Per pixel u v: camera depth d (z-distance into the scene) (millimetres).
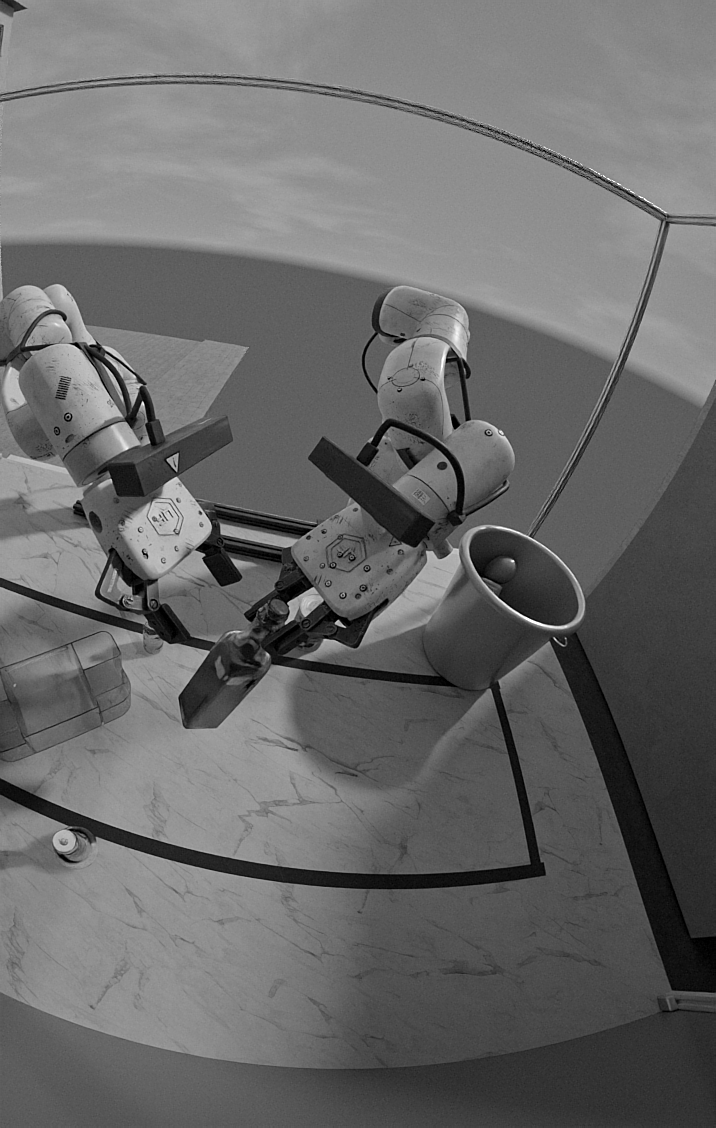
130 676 634
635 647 1122
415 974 218
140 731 547
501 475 317
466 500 313
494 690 626
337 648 727
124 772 484
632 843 597
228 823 431
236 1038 169
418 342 404
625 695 1070
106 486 328
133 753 513
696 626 829
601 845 301
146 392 283
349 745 547
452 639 628
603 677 1249
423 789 468
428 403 352
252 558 939
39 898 298
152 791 464
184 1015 192
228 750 535
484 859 345
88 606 755
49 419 339
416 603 843
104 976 224
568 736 506
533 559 659
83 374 352
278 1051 153
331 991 215
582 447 754
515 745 514
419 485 328
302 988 222
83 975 221
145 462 263
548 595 612
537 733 527
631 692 1044
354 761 521
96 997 199
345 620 333
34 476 1116
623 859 265
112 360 814
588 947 175
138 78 592
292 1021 185
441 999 181
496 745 521
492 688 631
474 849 363
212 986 226
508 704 594
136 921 295
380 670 682
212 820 434
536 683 629
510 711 579
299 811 450
